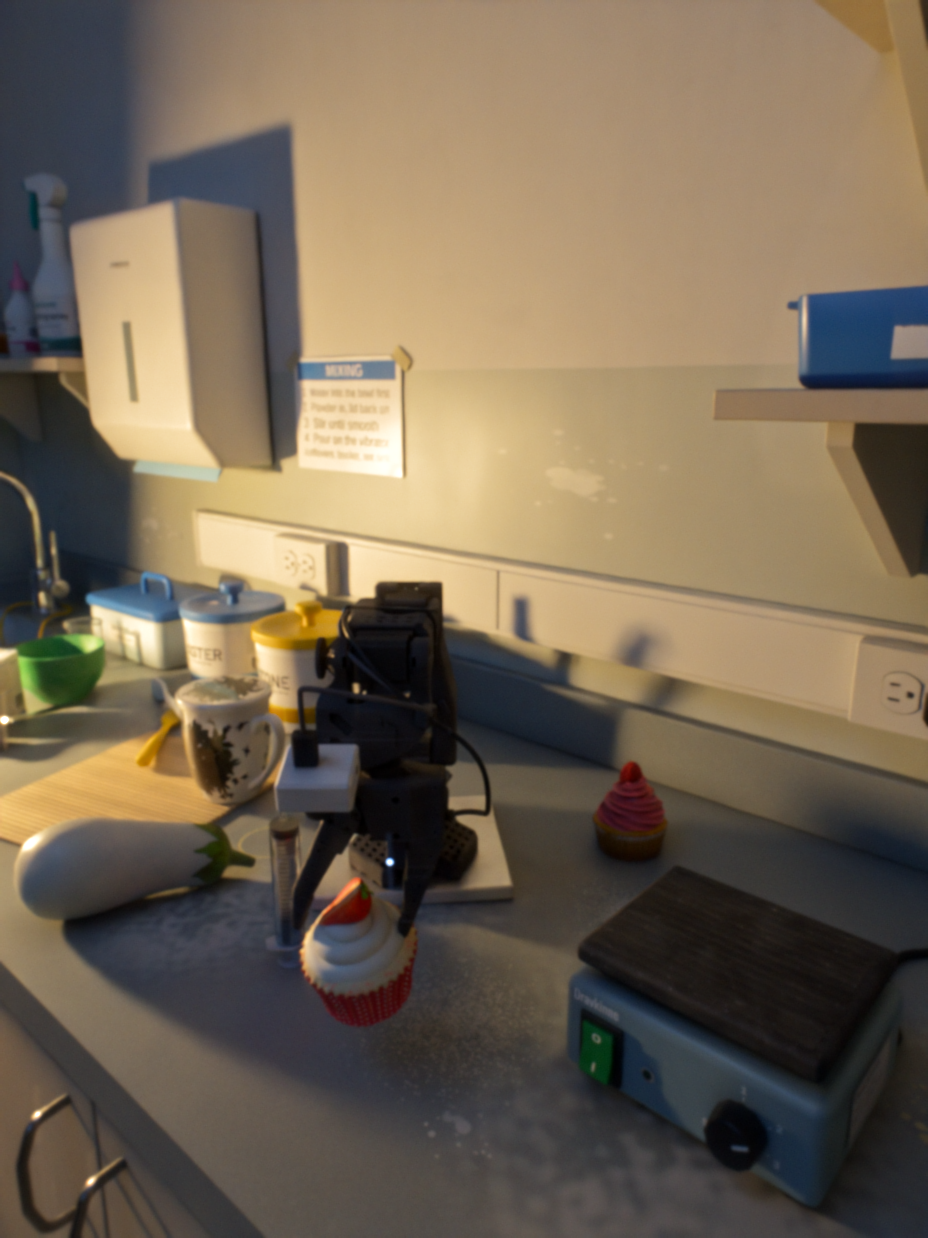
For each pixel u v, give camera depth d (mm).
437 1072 534
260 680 884
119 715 1106
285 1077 531
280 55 1106
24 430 1731
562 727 985
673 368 834
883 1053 486
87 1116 616
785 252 747
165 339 1165
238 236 1168
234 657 1129
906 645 702
